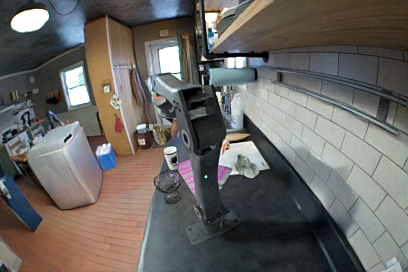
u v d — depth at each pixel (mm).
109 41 1800
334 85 305
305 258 274
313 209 376
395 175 123
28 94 2299
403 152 110
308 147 455
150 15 2218
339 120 303
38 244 653
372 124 195
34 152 939
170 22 2699
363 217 186
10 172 1348
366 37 119
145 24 2659
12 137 1682
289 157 589
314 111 409
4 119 1509
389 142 148
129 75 2625
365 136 217
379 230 124
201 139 267
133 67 2690
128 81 2581
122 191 1732
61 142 1119
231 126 1225
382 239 104
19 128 1989
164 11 2162
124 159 2460
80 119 3395
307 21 140
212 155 307
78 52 2678
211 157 309
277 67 608
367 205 185
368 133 208
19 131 1986
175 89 299
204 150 332
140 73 3100
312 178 428
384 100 150
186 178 702
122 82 2337
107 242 1022
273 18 152
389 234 91
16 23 298
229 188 621
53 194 1135
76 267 653
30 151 907
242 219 467
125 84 2455
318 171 397
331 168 337
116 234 1131
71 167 1209
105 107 2185
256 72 851
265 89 776
